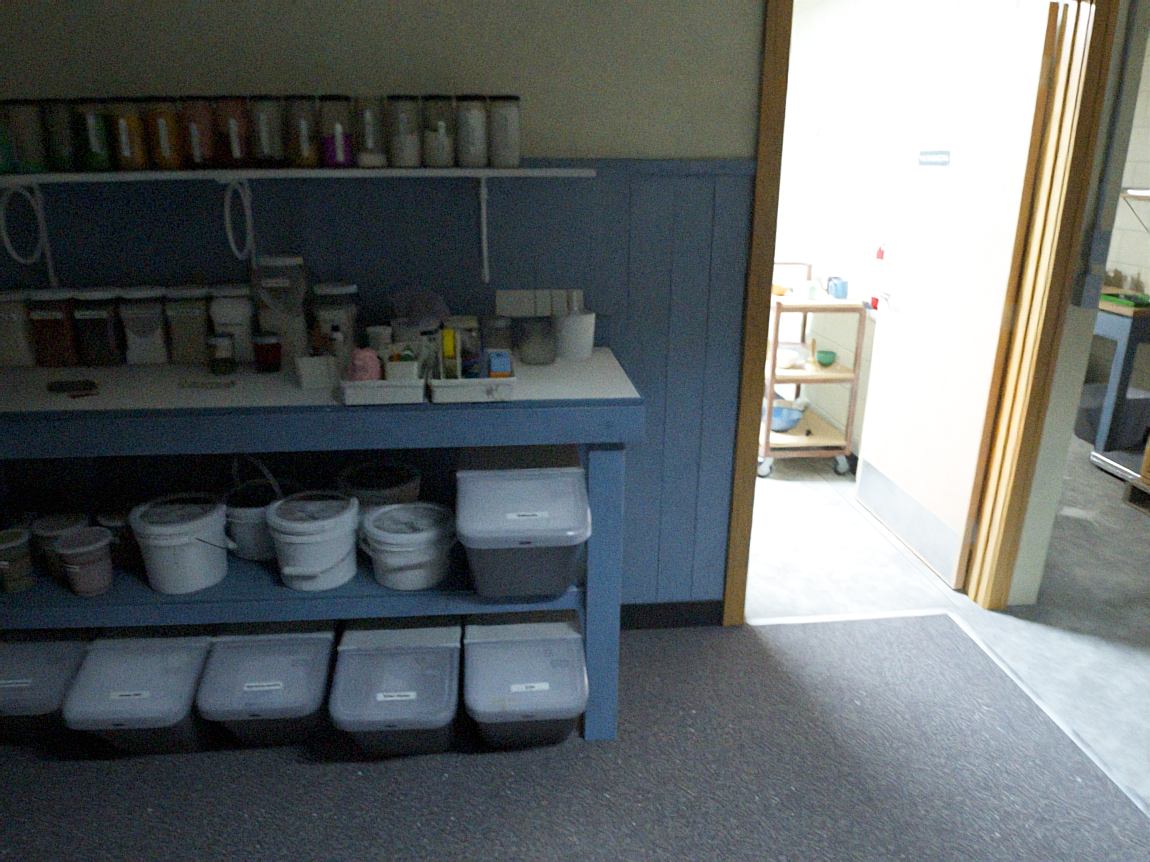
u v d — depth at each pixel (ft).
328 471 8.170
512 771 6.941
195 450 5.958
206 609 6.664
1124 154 7.911
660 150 7.490
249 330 7.115
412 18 6.925
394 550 6.648
